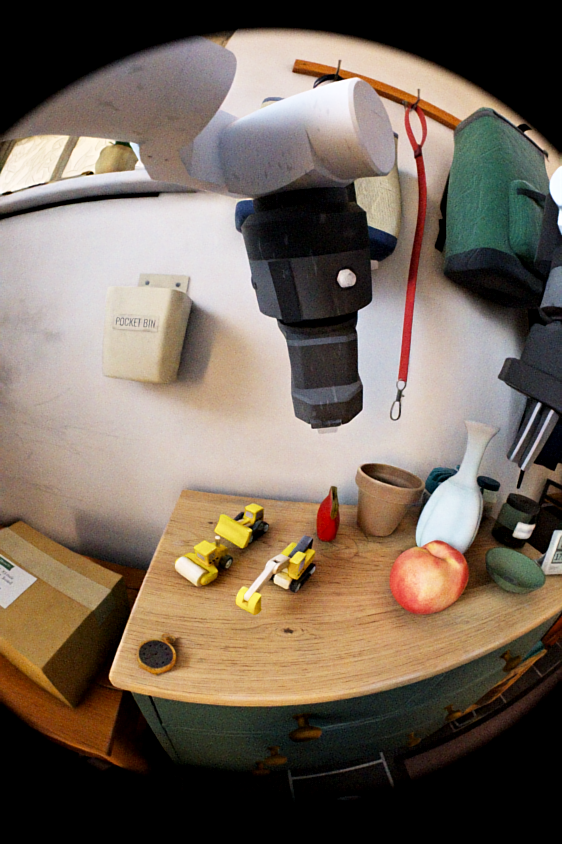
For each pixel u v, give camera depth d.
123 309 0.340
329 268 0.149
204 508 0.427
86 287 0.405
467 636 0.196
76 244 0.381
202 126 0.075
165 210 0.389
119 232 0.388
